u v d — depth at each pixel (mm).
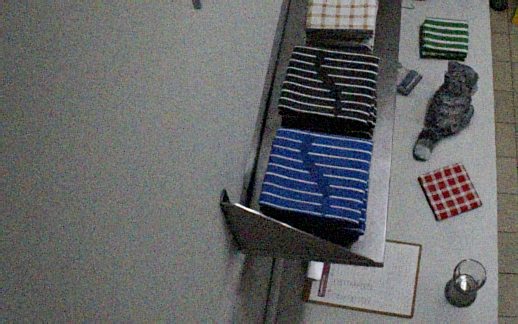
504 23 3486
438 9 2327
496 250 1782
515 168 2955
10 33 425
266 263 1596
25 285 460
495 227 1824
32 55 459
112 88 616
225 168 1108
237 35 1123
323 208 1185
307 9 1504
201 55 915
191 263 930
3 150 426
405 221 1842
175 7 784
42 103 480
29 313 465
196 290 964
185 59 843
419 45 2228
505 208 2836
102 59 587
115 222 641
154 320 772
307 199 1200
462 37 2190
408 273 1744
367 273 1747
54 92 499
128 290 683
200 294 988
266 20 1372
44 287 491
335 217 1173
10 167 437
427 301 1700
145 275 736
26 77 453
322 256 1247
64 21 506
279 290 1718
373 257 1244
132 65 663
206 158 982
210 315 1057
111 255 633
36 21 461
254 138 1343
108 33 596
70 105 529
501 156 2997
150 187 742
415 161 1958
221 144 1069
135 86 676
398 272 1747
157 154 760
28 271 465
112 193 631
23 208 457
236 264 1244
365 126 1369
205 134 967
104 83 596
